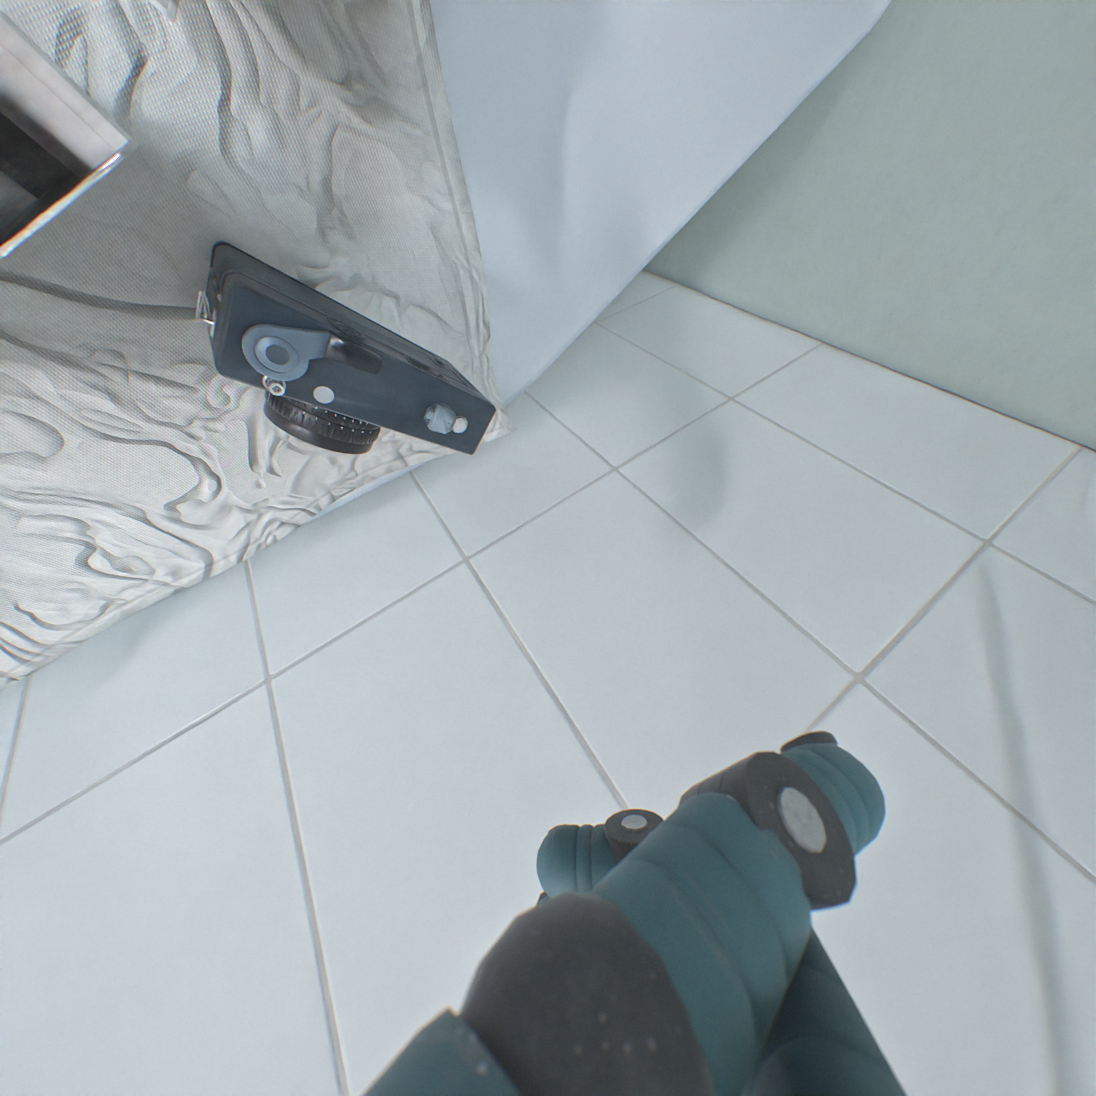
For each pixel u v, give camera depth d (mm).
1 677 201
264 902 235
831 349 517
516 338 250
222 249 141
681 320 601
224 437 190
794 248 494
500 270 217
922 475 378
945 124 343
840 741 255
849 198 424
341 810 260
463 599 346
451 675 306
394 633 333
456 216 187
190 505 201
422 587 358
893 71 351
